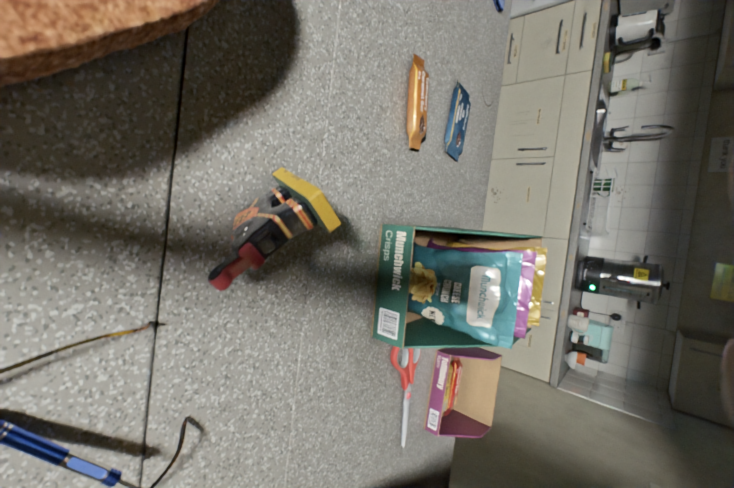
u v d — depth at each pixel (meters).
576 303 2.172
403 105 0.459
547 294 1.995
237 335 0.302
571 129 1.961
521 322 0.457
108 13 0.152
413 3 0.451
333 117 0.362
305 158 0.339
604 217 2.305
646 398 1.900
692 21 2.071
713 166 1.981
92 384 0.223
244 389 0.314
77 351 0.215
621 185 2.254
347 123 0.380
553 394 1.821
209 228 0.272
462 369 0.715
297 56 0.318
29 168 0.189
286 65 0.310
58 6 0.139
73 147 0.203
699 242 2.003
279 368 0.344
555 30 2.045
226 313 0.292
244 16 0.275
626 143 2.249
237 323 0.301
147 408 0.252
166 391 0.260
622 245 2.233
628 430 1.534
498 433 1.383
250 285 0.307
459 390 0.714
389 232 0.439
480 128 0.669
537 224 2.051
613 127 2.299
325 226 0.256
